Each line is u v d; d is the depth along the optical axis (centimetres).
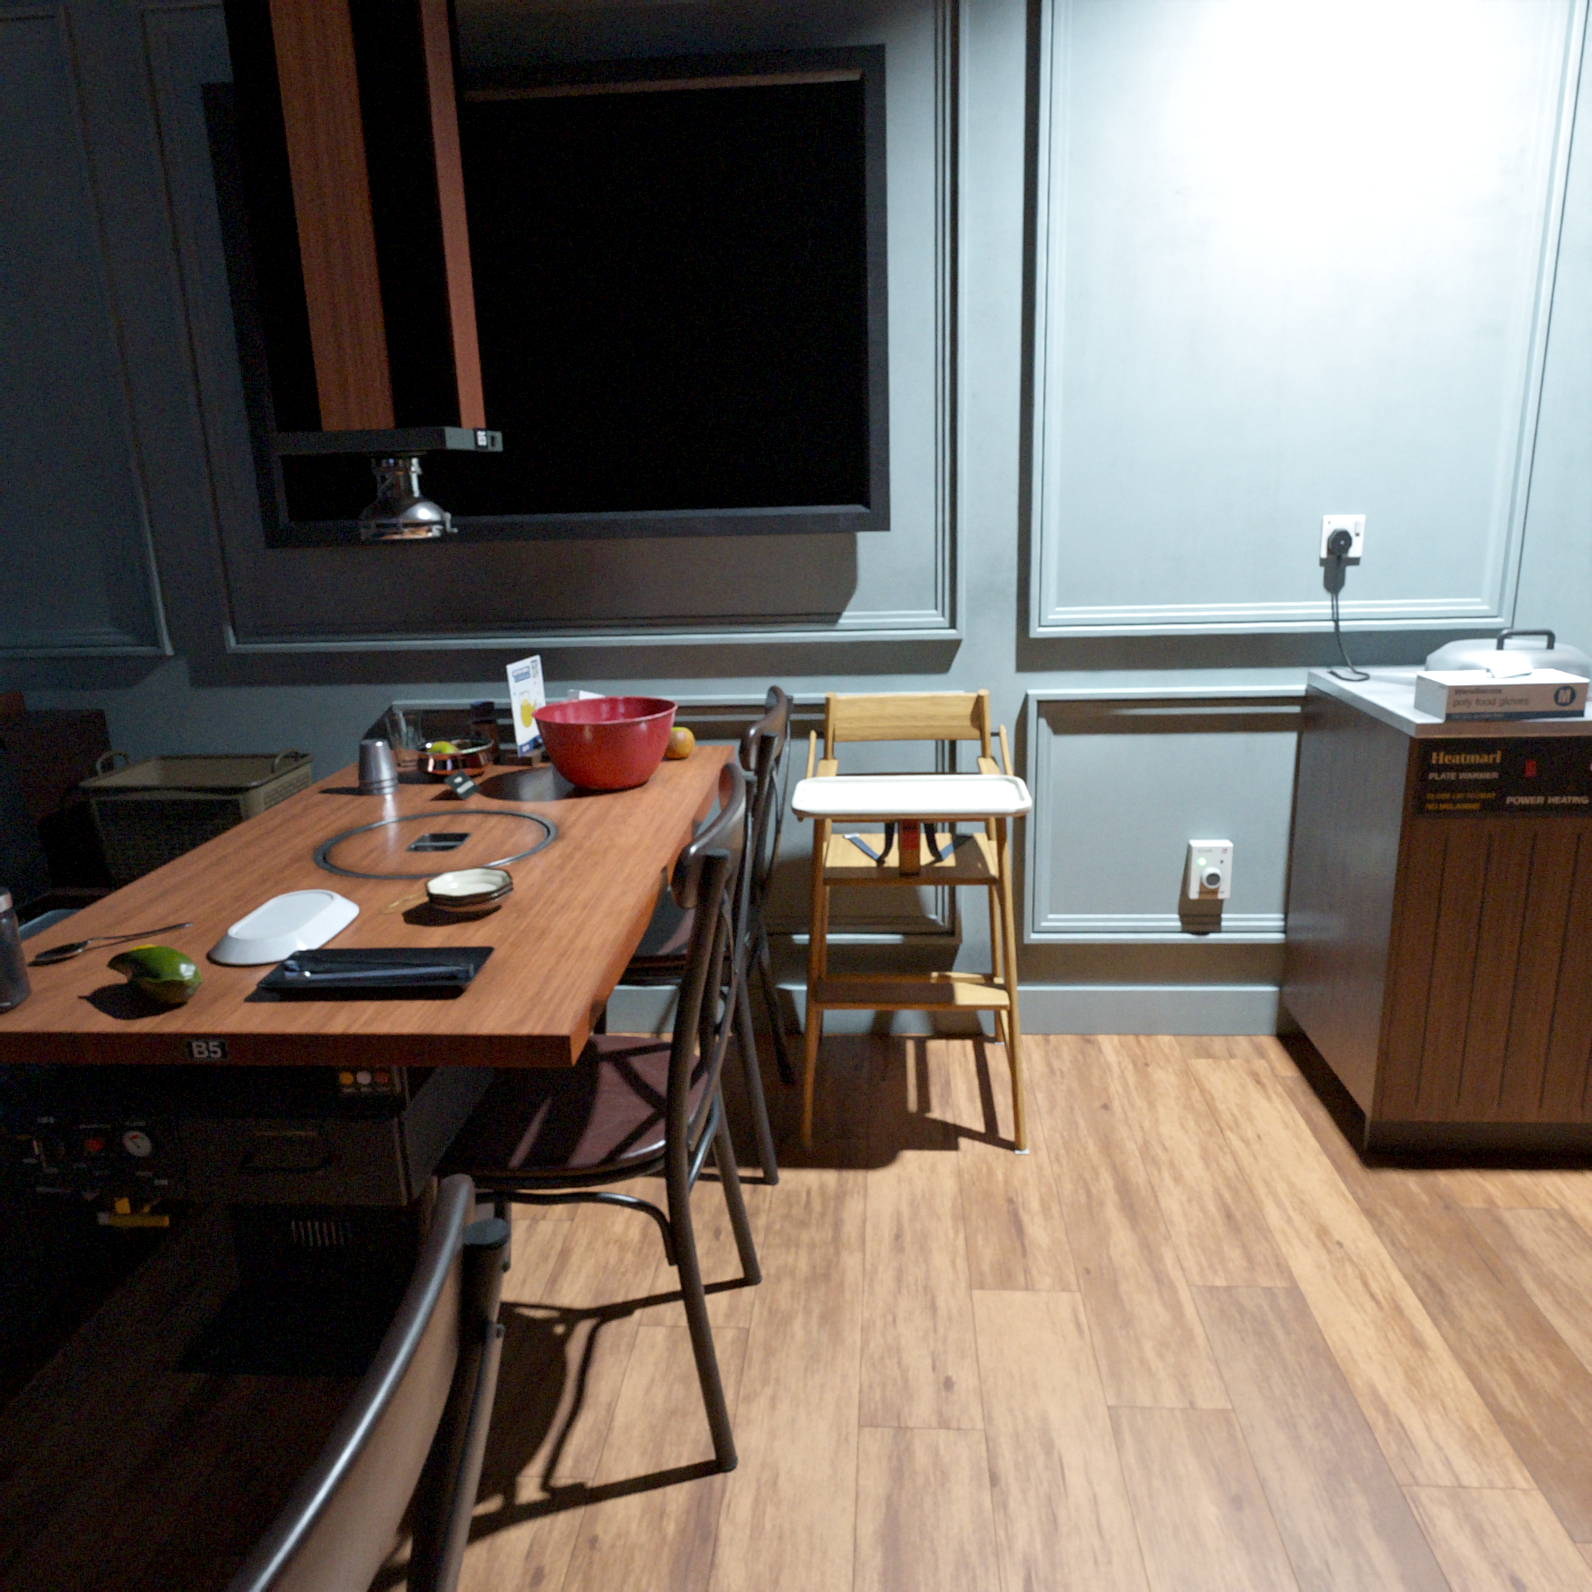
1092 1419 174.2
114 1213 153.5
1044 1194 228.5
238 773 288.3
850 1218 222.9
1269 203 243.8
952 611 269.1
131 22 247.8
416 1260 163.8
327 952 154.0
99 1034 136.5
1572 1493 159.3
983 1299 200.1
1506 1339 187.4
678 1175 158.9
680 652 276.3
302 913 164.6
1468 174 240.0
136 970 142.7
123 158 257.4
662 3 242.3
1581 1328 189.2
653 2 242.1
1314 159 241.2
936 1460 167.8
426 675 282.0
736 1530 157.6
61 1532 160.5
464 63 247.8
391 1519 59.3
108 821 263.8
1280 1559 151.0
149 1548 157.6
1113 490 260.3
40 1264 188.3
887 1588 148.8
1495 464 253.3
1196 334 251.1
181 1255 218.1
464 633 277.4
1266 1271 204.8
